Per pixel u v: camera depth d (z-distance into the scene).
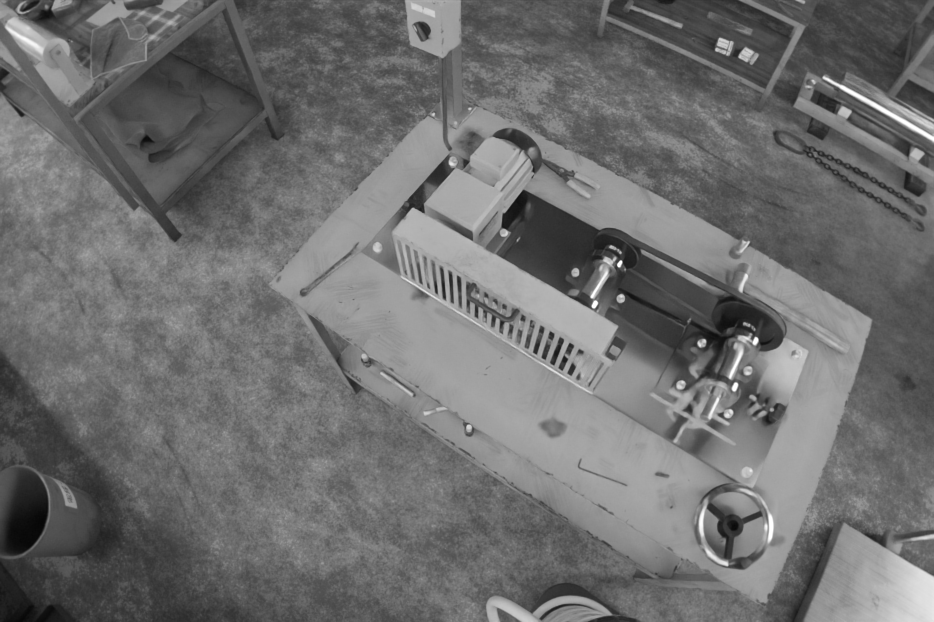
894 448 1.797
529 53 2.767
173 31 1.735
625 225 1.319
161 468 1.857
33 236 2.346
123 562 1.701
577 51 2.772
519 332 1.188
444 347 1.190
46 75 1.676
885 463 1.775
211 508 1.795
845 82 2.301
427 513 1.784
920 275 2.130
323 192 2.389
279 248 2.265
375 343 1.198
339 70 2.745
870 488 1.738
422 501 1.803
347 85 2.691
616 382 1.131
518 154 1.185
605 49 2.779
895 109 2.223
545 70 2.706
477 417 1.119
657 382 1.128
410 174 1.403
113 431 1.919
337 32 2.892
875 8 3.043
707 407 0.992
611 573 1.675
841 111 2.385
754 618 1.574
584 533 1.513
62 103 1.604
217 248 2.275
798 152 2.432
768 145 2.470
